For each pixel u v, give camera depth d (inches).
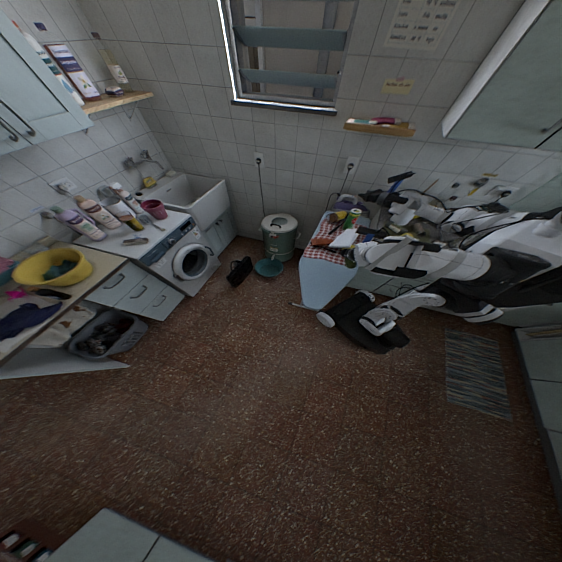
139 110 49.58
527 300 21.50
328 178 52.38
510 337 66.28
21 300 35.15
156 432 49.46
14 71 25.86
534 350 56.95
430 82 31.40
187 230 54.49
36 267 36.84
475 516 42.11
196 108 45.24
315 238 45.72
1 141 26.96
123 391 54.64
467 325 68.59
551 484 45.28
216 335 64.67
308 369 59.00
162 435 49.13
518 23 22.38
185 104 45.10
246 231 88.73
